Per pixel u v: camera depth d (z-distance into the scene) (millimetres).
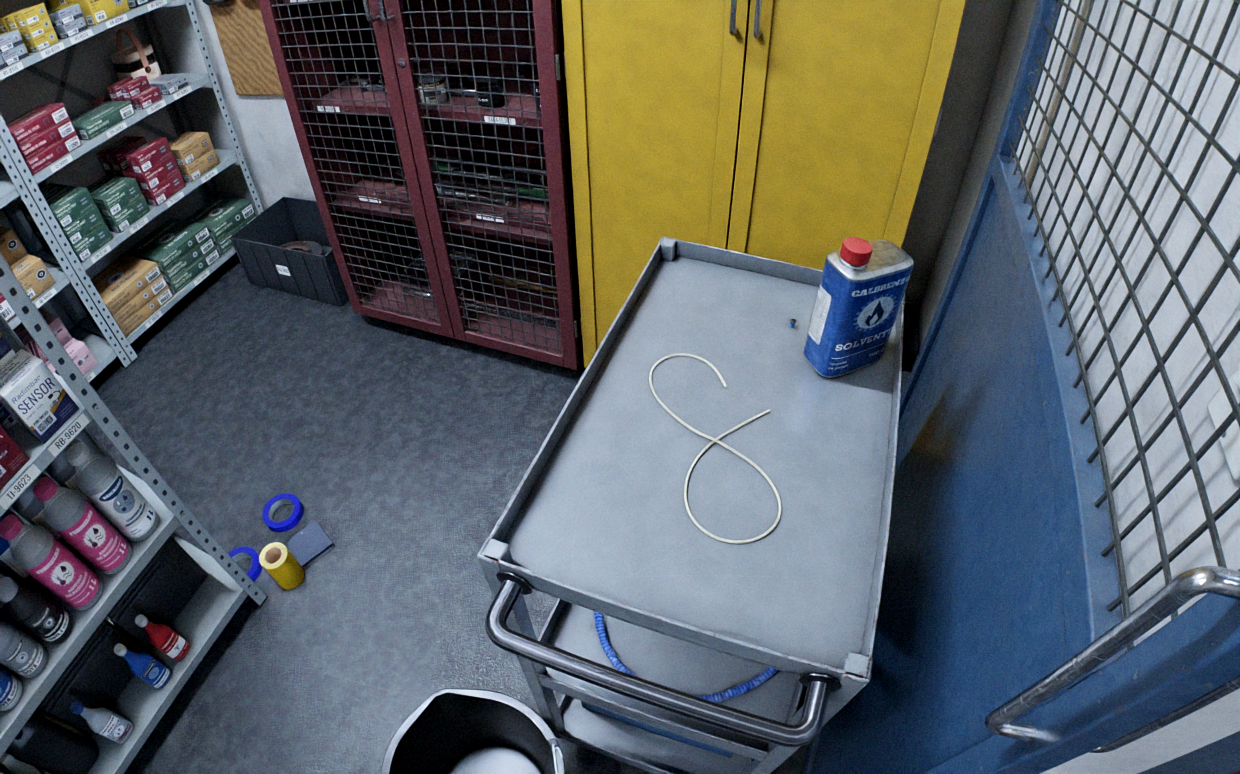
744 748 781
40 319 808
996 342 806
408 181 1691
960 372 964
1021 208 786
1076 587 409
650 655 928
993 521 657
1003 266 836
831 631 576
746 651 551
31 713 858
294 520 1644
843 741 986
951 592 726
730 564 637
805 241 1396
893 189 1225
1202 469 380
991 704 505
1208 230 338
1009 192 824
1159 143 519
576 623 971
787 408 788
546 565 645
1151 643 294
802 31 1082
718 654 923
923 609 818
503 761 1203
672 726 815
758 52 1139
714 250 997
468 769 1190
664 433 767
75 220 1811
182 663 1254
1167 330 471
